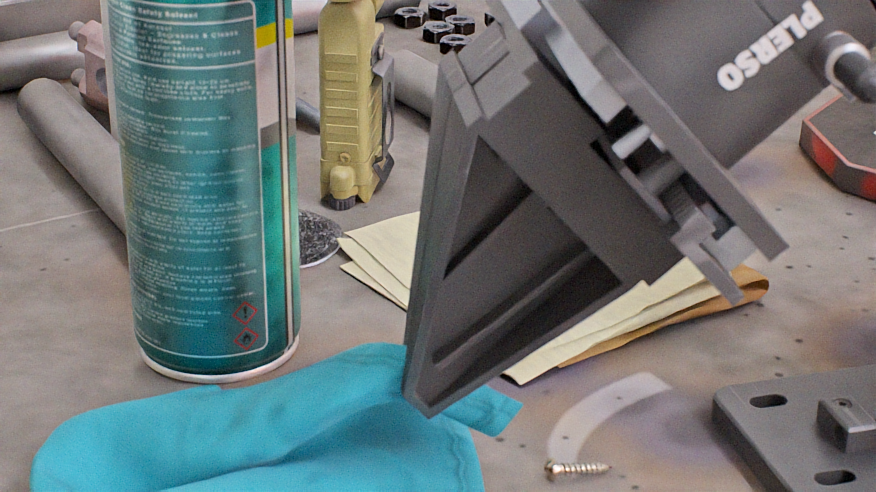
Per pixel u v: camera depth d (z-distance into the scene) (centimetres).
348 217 68.9
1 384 56.0
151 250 54.3
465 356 43.8
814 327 60.7
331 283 63.3
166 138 52.0
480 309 43.2
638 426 54.2
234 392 48.1
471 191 41.6
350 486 45.7
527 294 42.5
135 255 55.2
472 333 43.0
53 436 49.7
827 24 38.0
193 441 47.1
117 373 56.8
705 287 60.8
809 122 75.9
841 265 65.5
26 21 83.2
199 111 51.4
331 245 65.6
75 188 71.2
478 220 42.0
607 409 55.2
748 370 57.7
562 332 42.1
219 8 50.0
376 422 49.1
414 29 92.0
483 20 93.7
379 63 69.1
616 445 53.2
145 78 51.3
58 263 64.5
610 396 55.9
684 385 56.7
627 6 38.7
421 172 73.4
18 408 54.6
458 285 42.8
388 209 69.7
